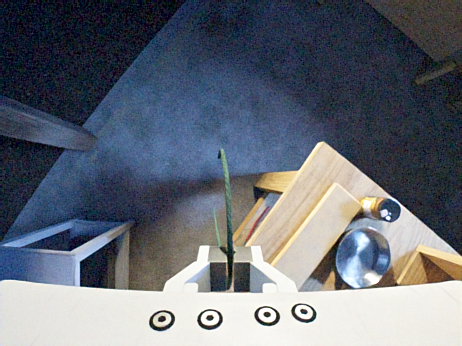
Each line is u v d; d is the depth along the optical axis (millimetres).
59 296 82
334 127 1480
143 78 1412
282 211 626
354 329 70
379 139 1498
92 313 76
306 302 82
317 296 85
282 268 599
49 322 71
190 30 1445
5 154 1334
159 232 1376
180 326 73
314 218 611
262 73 1464
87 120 1377
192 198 1399
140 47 1426
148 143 1396
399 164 1501
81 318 74
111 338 68
